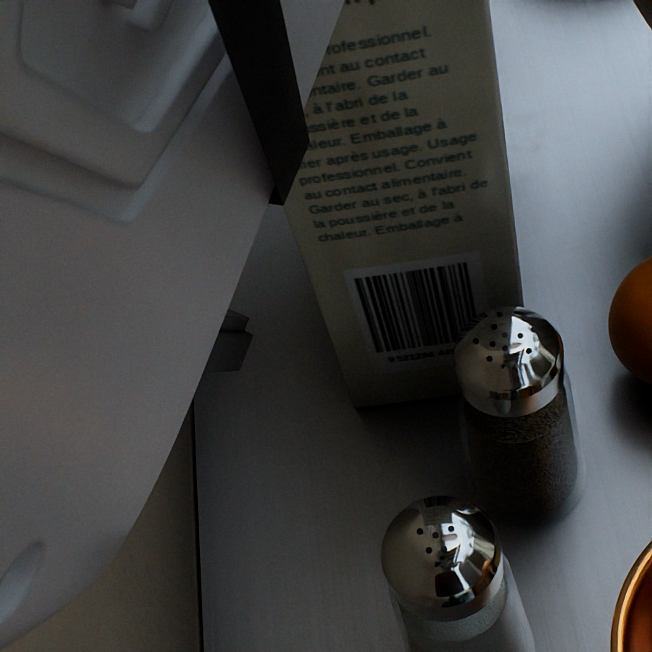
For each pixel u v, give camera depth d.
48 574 0.077
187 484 0.450
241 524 0.443
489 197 0.365
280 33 0.068
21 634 0.079
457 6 0.306
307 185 0.358
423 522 0.332
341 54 0.317
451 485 0.434
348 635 0.410
